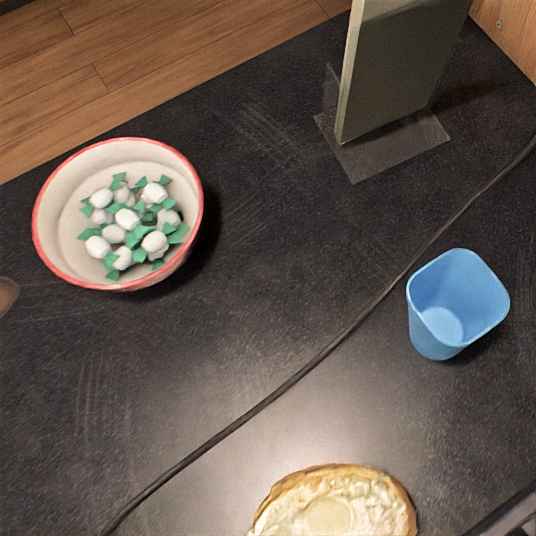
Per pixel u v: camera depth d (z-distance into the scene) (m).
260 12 1.803
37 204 0.449
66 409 0.446
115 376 0.456
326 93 0.559
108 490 0.425
